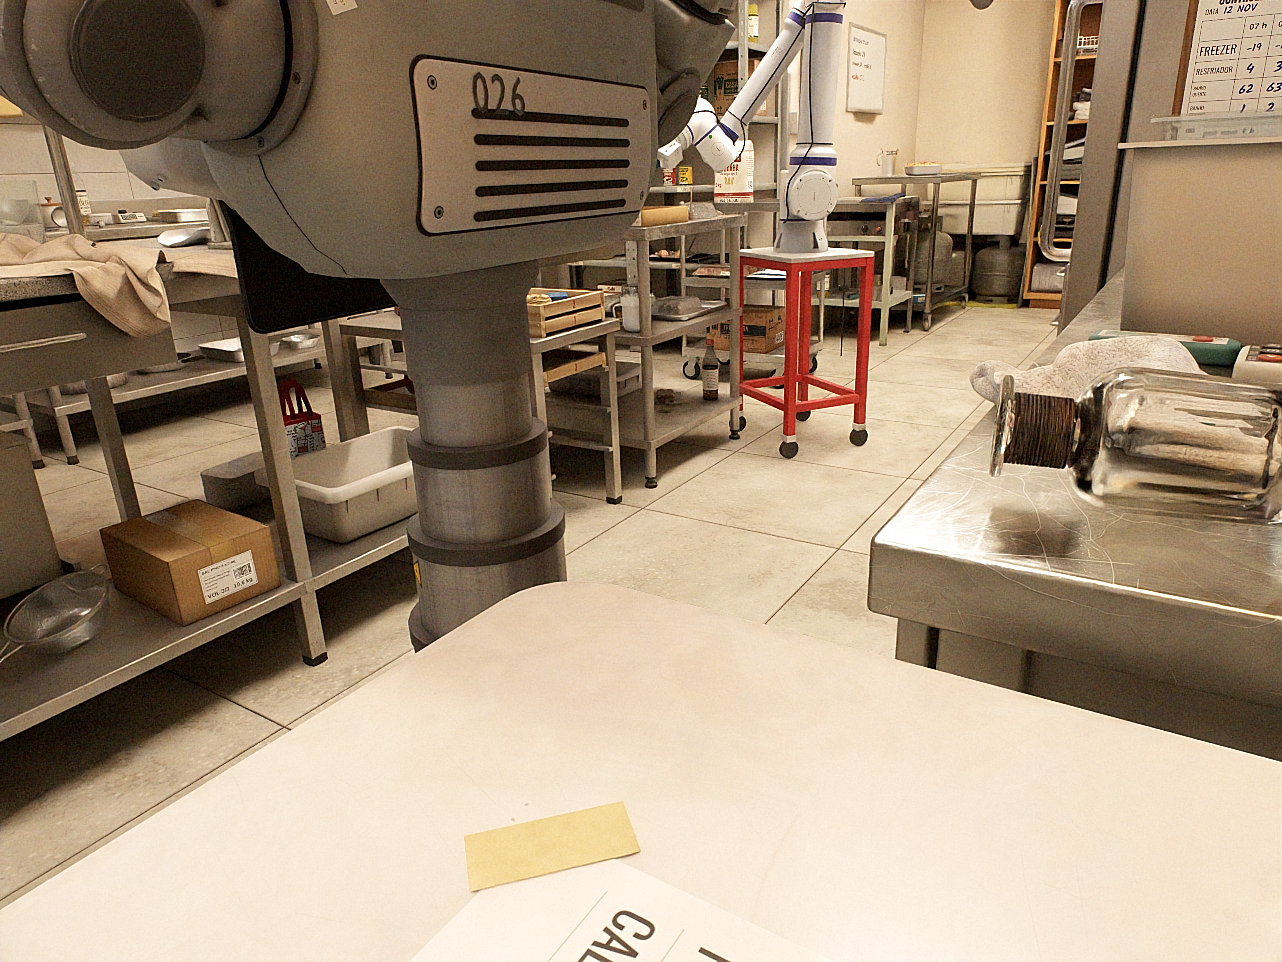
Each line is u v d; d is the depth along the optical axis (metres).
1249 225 0.697
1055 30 5.569
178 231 1.910
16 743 1.679
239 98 0.446
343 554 1.972
